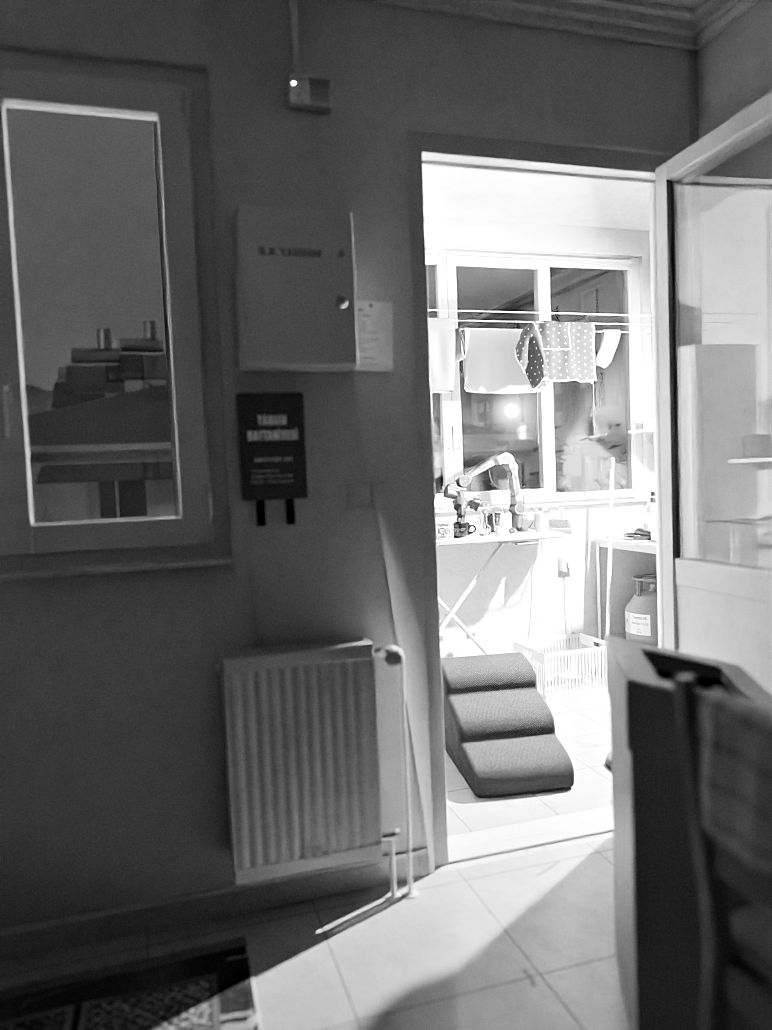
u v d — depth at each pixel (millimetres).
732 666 1709
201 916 2058
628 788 1480
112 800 1986
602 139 2316
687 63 2391
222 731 2061
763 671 2054
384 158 2120
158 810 2021
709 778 1060
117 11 1904
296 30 2022
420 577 2208
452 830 2530
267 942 1954
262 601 2077
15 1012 1722
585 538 4414
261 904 2105
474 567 4217
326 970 1832
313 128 2059
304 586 2109
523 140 2268
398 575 2188
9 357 1876
